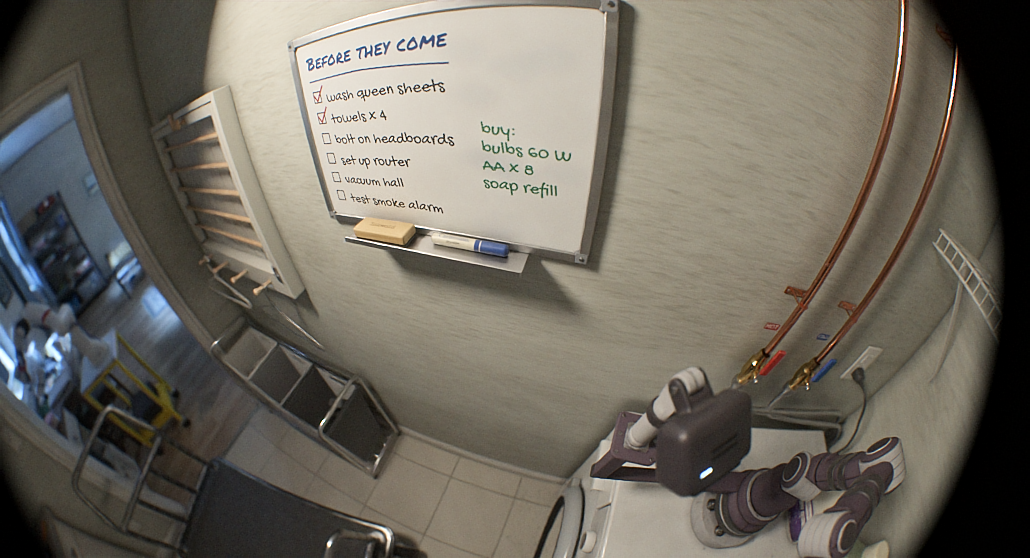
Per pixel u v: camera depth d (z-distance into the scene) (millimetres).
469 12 286
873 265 228
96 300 2319
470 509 1193
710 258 373
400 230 498
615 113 316
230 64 434
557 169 381
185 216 893
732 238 341
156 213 836
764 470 323
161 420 1161
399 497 1234
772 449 450
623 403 662
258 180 632
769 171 267
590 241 423
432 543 1056
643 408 650
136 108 608
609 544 398
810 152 223
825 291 301
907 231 146
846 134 178
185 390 1566
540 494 1233
